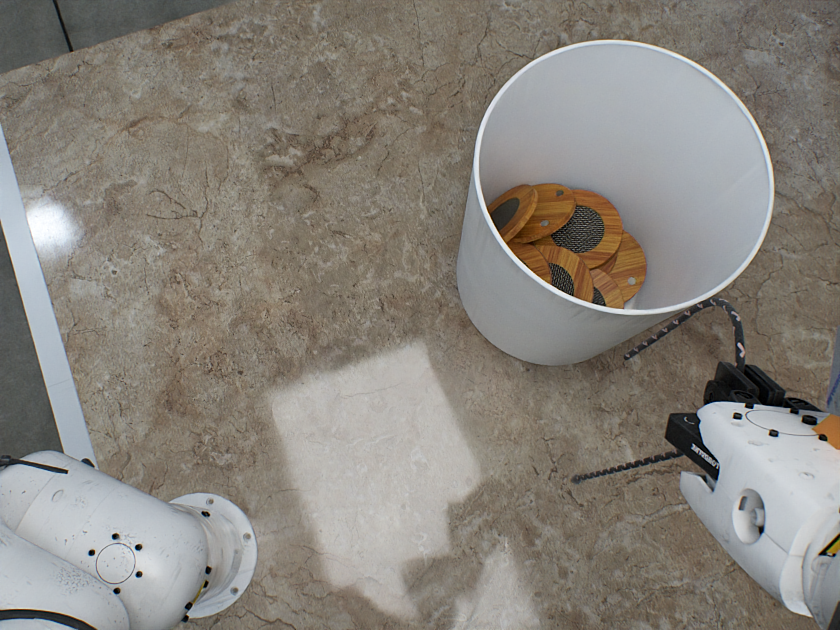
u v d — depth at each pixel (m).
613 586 0.893
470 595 0.888
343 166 1.027
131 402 0.940
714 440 0.358
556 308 0.707
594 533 0.908
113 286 0.978
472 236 0.776
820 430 0.347
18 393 1.649
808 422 0.360
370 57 1.071
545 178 0.985
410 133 1.041
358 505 0.912
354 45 1.075
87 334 0.961
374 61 1.069
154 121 1.040
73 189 1.012
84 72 1.058
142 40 1.072
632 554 0.903
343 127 1.042
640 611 0.886
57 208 1.005
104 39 1.879
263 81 1.058
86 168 1.020
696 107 0.771
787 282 0.994
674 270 0.885
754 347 0.970
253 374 0.951
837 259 1.003
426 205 1.014
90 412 0.936
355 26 1.083
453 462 0.927
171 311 0.971
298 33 1.079
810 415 0.364
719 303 0.487
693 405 0.950
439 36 1.081
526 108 0.811
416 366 0.957
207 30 1.078
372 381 0.951
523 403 0.947
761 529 0.334
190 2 1.910
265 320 0.970
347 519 0.908
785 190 1.028
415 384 0.951
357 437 0.933
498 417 0.942
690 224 0.855
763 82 1.070
